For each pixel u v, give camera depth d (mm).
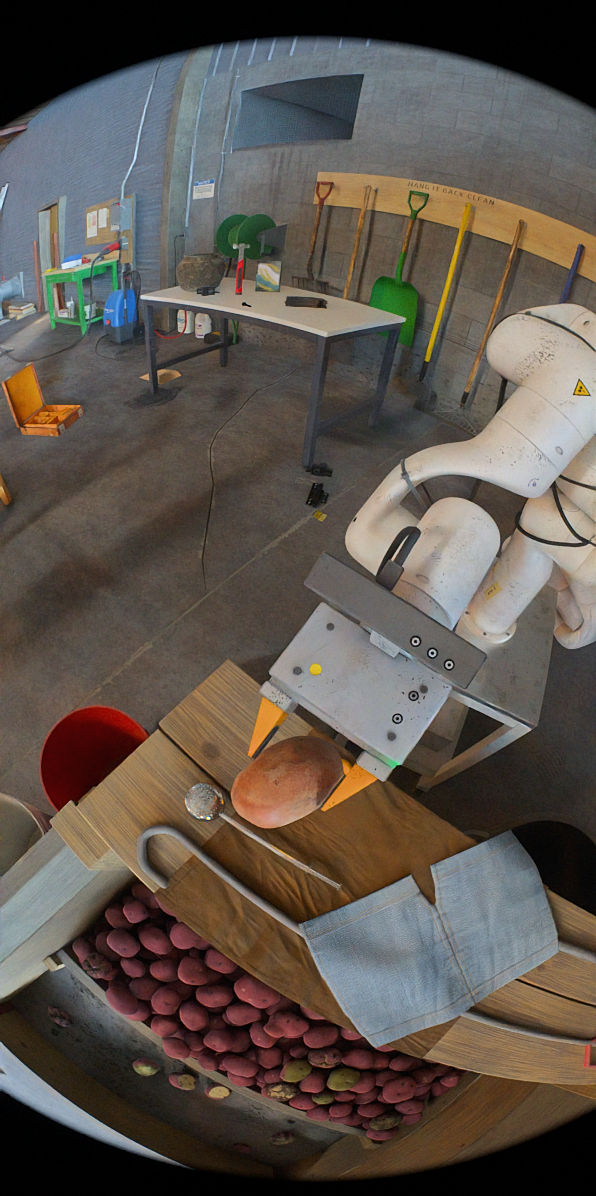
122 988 554
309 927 361
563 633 1549
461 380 2292
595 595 1453
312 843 432
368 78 681
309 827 444
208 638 1433
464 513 323
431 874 418
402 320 1780
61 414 2159
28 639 1322
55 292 5700
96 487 1834
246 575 1614
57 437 2090
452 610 310
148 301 1841
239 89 957
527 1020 272
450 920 378
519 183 1044
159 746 478
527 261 1441
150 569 1577
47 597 1439
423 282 1939
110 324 2902
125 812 422
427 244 1714
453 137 961
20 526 1640
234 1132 350
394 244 1828
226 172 1820
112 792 433
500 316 1814
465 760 876
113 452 2014
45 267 3763
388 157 1290
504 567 647
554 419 284
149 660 1355
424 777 1127
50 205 2575
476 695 679
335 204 1755
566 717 1396
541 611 811
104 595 1480
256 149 1546
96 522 1696
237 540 1717
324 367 1593
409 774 1231
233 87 920
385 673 306
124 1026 608
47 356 2960
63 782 851
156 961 641
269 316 1515
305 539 1760
